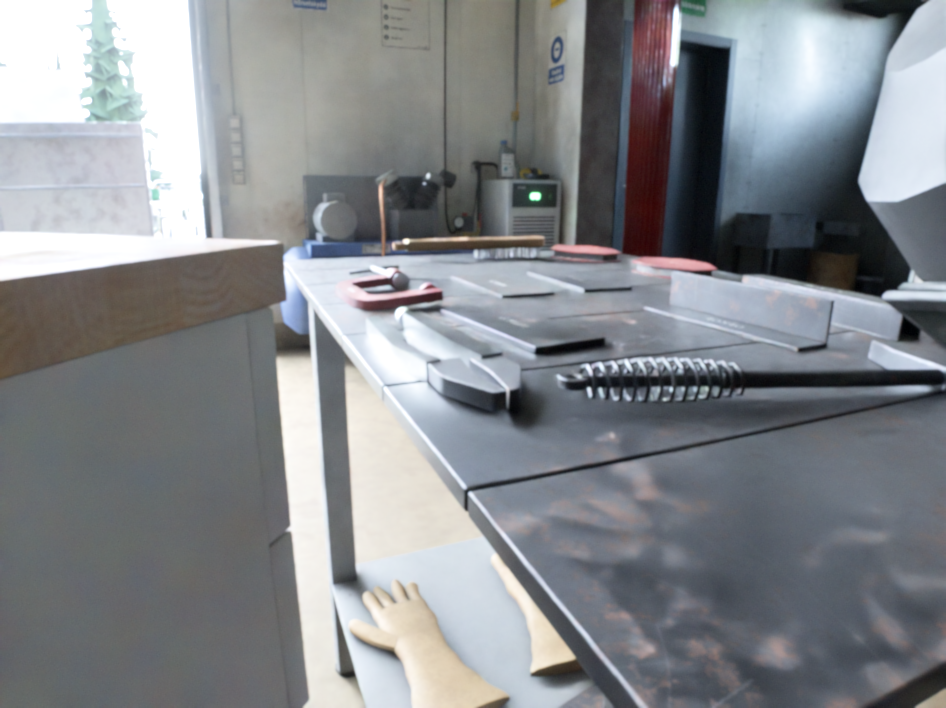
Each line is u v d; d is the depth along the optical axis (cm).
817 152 492.5
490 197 364.6
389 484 197.6
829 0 457.4
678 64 441.8
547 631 96.3
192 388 30.9
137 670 29.0
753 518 22.2
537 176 351.3
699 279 58.6
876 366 42.2
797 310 49.2
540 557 19.9
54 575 24.4
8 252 31.0
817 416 32.6
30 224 448.8
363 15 333.3
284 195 342.8
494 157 385.3
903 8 456.0
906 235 40.0
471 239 103.1
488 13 359.7
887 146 40.4
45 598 24.1
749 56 441.2
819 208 509.8
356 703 111.4
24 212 445.1
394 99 352.2
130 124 458.2
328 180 333.4
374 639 94.5
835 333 52.8
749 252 490.6
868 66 491.4
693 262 89.6
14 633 22.9
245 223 338.6
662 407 33.9
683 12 410.0
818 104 479.8
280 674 40.6
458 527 172.7
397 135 358.4
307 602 139.7
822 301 47.0
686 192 474.5
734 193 468.7
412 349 40.1
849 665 15.0
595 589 18.3
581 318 57.2
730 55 433.1
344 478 106.4
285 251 351.1
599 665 15.7
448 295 68.8
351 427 244.5
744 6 428.2
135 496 28.1
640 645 15.9
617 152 418.3
